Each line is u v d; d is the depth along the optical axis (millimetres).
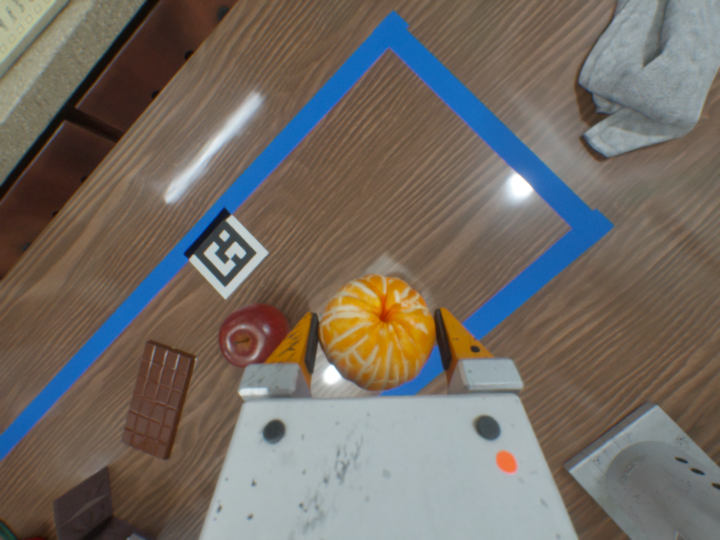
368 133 340
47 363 409
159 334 384
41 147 402
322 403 83
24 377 415
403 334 112
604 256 308
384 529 61
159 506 390
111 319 393
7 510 425
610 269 307
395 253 338
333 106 345
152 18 380
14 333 416
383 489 67
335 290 349
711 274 295
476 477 68
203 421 378
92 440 402
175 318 380
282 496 67
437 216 331
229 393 372
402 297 121
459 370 99
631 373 307
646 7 276
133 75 413
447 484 67
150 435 380
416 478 68
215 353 373
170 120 375
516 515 62
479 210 324
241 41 359
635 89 263
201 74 367
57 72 347
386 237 339
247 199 362
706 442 299
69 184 463
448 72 325
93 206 393
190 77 369
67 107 402
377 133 338
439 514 63
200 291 374
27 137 373
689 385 300
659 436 293
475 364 99
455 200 328
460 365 100
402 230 337
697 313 297
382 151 338
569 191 311
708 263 295
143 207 383
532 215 317
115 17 346
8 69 339
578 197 310
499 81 318
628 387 308
